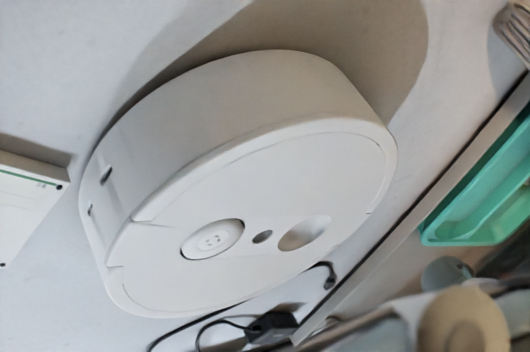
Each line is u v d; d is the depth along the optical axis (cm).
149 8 15.8
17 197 18.3
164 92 18.0
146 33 16.5
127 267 19.2
